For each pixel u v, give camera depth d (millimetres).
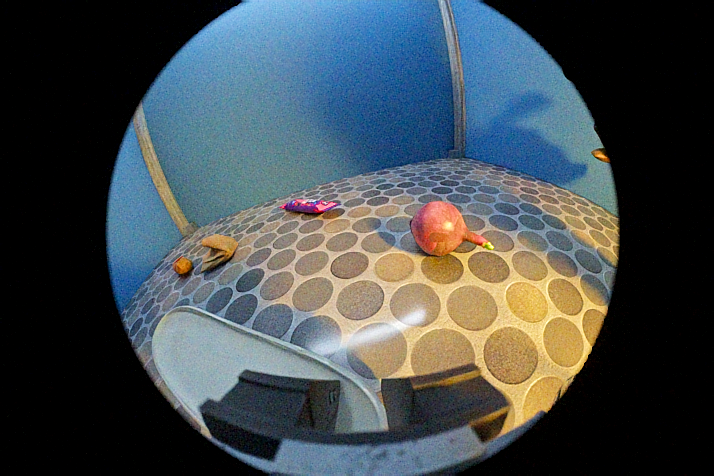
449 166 581
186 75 273
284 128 500
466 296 158
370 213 356
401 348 130
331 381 72
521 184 364
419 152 675
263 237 354
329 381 67
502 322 122
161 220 409
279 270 249
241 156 500
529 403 57
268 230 380
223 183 522
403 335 140
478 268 183
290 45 354
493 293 150
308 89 454
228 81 353
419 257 222
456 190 385
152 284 263
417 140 645
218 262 276
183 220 510
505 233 223
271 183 582
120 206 222
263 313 182
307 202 393
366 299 182
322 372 111
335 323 162
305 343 146
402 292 181
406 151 660
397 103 549
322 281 216
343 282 209
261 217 468
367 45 410
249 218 487
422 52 451
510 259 180
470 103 538
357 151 612
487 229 240
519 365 85
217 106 383
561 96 203
